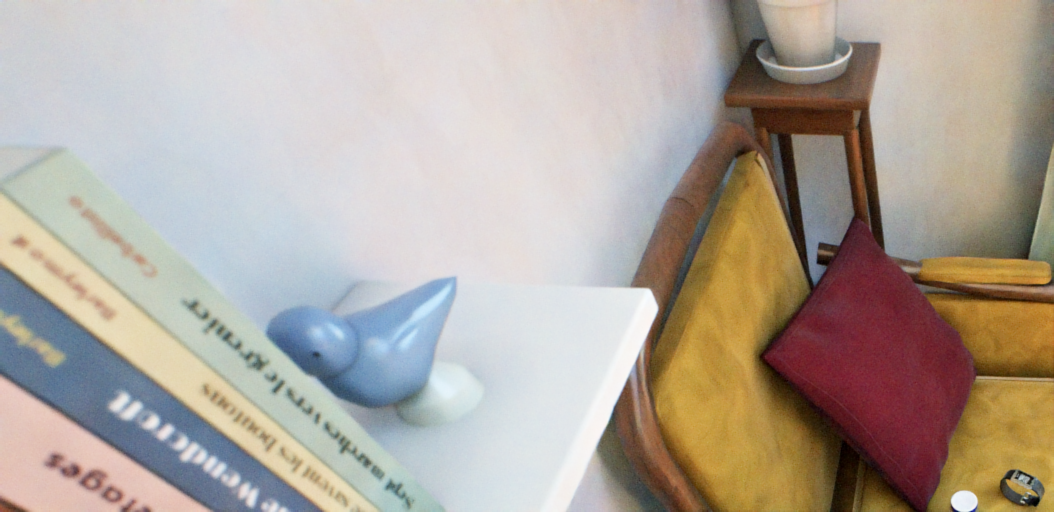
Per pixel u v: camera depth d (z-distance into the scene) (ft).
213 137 1.162
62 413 0.618
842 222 4.800
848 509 4.115
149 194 1.073
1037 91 4.048
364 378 1.056
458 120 1.727
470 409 1.221
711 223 2.900
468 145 1.765
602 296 1.425
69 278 0.618
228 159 1.187
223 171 1.179
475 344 1.329
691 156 3.238
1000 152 4.355
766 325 3.189
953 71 3.974
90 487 0.637
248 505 0.782
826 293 3.307
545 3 2.070
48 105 0.951
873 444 3.374
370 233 1.478
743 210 3.069
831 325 3.197
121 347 0.658
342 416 0.898
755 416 2.964
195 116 1.134
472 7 1.763
